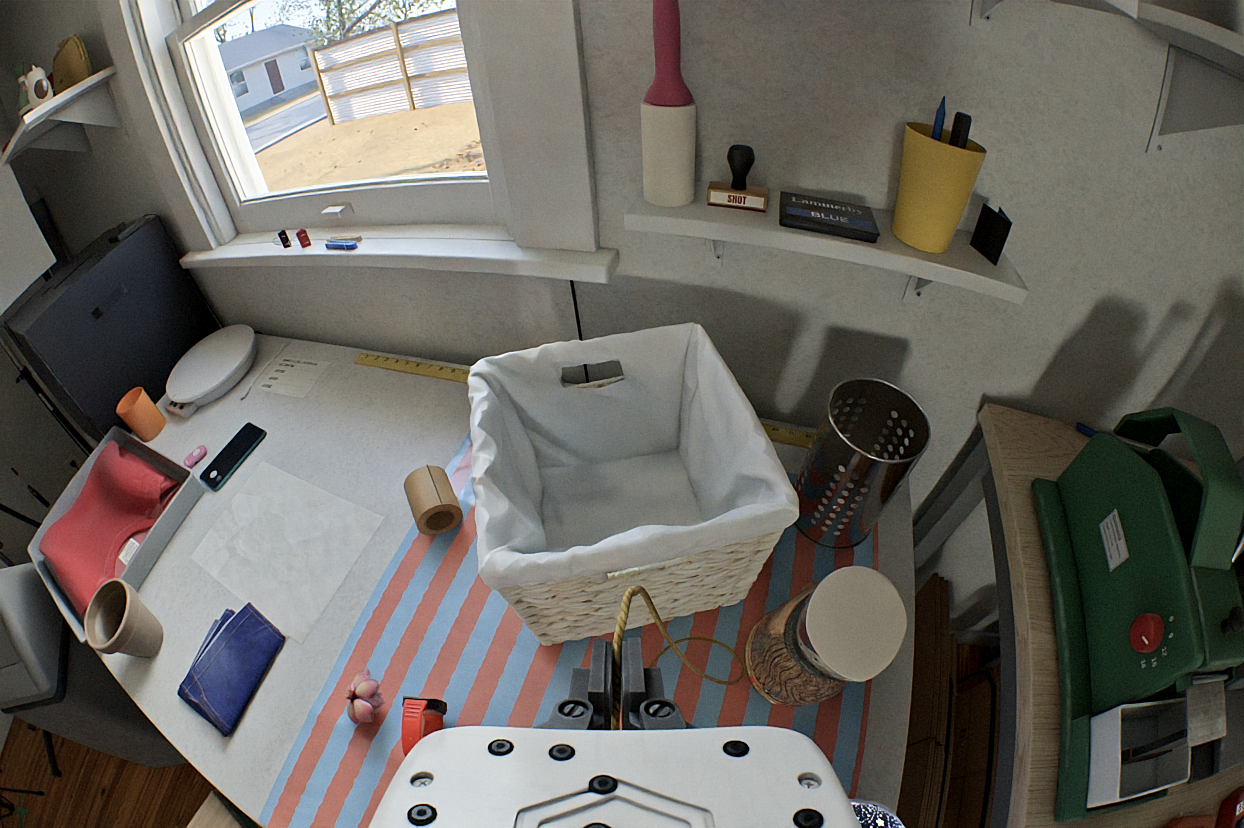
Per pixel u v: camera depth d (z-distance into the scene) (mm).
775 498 378
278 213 790
